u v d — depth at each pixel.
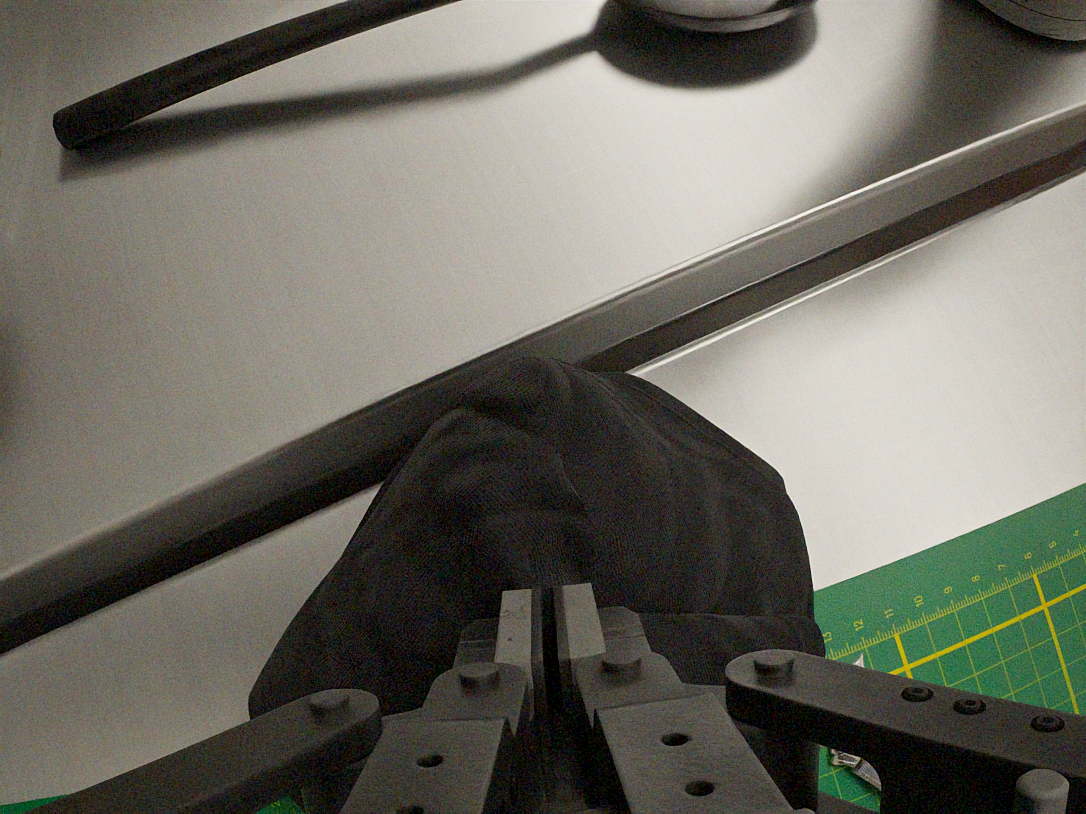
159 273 0.261
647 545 0.170
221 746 0.088
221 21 0.292
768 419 0.242
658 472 0.184
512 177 0.267
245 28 0.290
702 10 0.283
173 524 0.257
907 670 0.218
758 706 0.092
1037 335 0.248
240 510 0.274
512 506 0.152
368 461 0.287
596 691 0.097
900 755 0.077
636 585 0.167
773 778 0.092
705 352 0.248
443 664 0.155
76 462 0.243
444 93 0.278
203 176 0.271
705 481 0.208
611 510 0.169
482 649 0.128
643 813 0.061
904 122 0.271
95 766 0.217
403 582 0.163
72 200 0.271
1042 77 0.278
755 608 0.195
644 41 0.282
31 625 0.284
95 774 0.216
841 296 0.253
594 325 0.263
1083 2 0.255
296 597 0.231
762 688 0.092
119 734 0.220
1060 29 0.272
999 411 0.241
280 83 0.282
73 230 0.268
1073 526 0.227
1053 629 0.219
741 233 0.259
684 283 0.264
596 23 0.285
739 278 0.283
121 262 0.263
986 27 0.285
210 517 0.267
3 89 0.289
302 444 0.246
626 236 0.260
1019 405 0.241
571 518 0.156
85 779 0.216
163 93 0.264
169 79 0.262
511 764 0.082
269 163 0.272
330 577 0.189
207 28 0.292
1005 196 0.338
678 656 0.158
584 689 0.098
